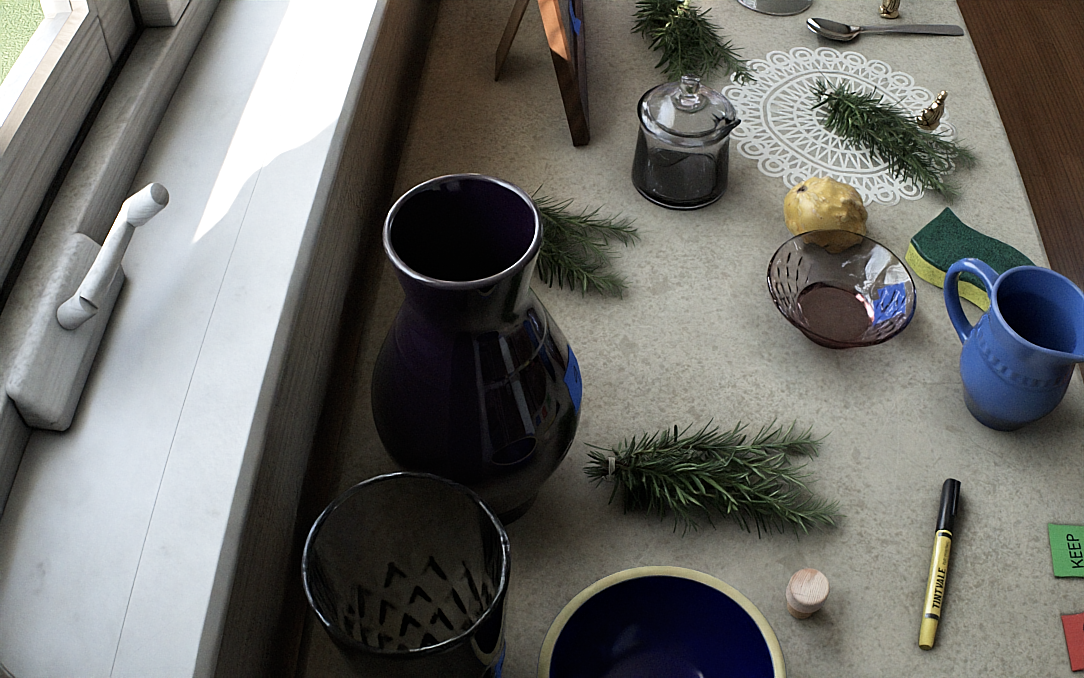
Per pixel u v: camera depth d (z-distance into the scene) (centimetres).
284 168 65.7
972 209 97.3
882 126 99.7
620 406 83.3
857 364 85.9
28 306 54.3
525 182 98.7
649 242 94.1
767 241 94.3
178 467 52.2
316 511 84.2
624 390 84.3
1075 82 231.6
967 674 69.1
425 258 63.4
